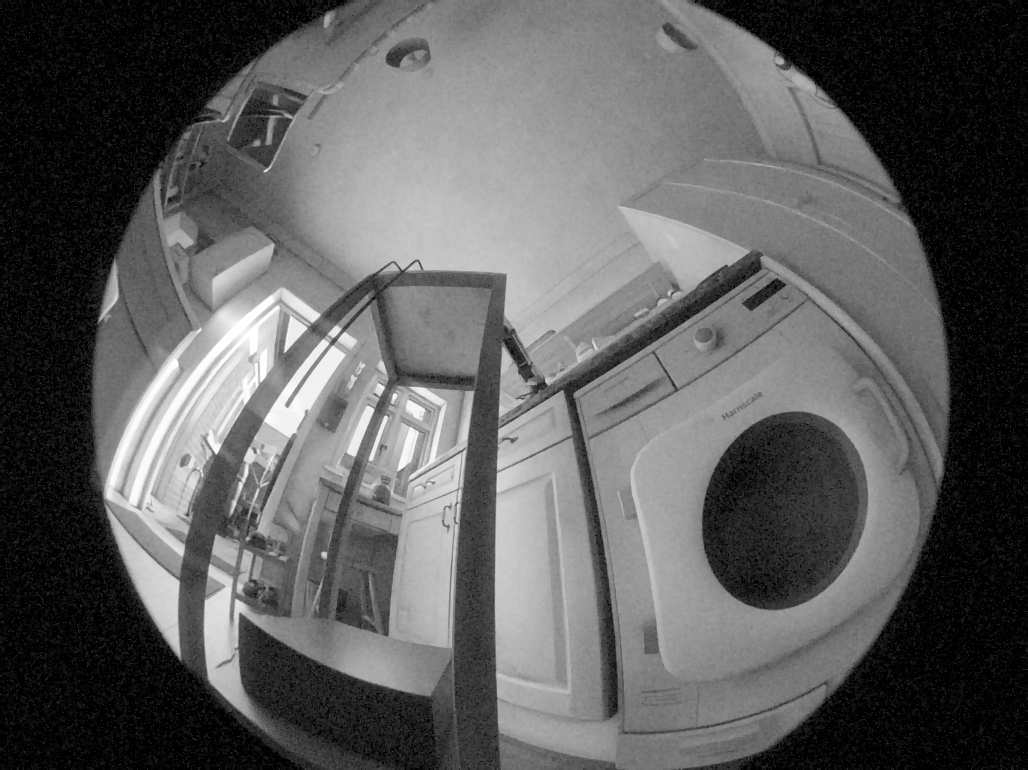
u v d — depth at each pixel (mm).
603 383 555
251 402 169
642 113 915
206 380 716
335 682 61
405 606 585
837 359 146
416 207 1584
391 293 473
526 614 348
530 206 1661
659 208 791
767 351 284
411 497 952
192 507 790
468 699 63
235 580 274
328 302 1741
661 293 1228
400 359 607
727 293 388
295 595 440
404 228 1707
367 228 1636
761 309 310
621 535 345
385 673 100
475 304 510
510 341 1003
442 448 2081
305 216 1358
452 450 870
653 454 343
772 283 298
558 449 528
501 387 1759
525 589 385
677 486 288
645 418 429
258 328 1683
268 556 452
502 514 540
